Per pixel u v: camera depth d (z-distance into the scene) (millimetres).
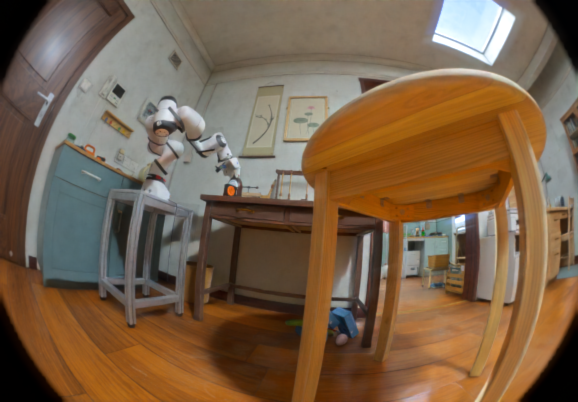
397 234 729
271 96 1942
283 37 1807
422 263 3125
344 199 501
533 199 112
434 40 1364
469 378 216
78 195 597
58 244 431
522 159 133
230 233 1562
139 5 757
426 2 928
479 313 733
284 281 1388
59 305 275
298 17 1524
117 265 853
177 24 1355
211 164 1794
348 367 557
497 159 183
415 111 240
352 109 277
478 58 1234
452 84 169
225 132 1886
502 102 145
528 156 123
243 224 1418
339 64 1983
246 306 1339
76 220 578
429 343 616
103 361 216
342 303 1274
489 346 237
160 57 1326
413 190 567
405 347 648
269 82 2025
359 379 458
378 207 667
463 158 239
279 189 1613
